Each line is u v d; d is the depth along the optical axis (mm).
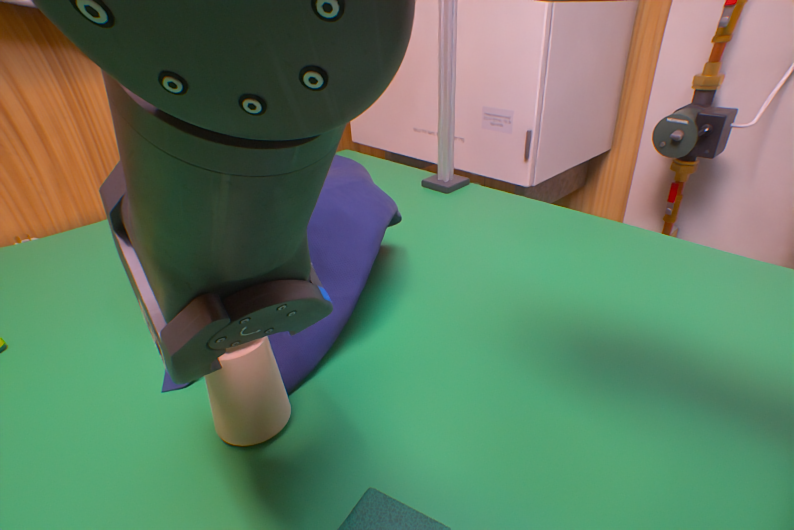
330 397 399
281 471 338
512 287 538
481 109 1108
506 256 601
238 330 202
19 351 463
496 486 324
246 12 76
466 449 350
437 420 374
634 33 1199
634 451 345
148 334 481
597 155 1391
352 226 451
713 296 512
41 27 1282
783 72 1030
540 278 553
